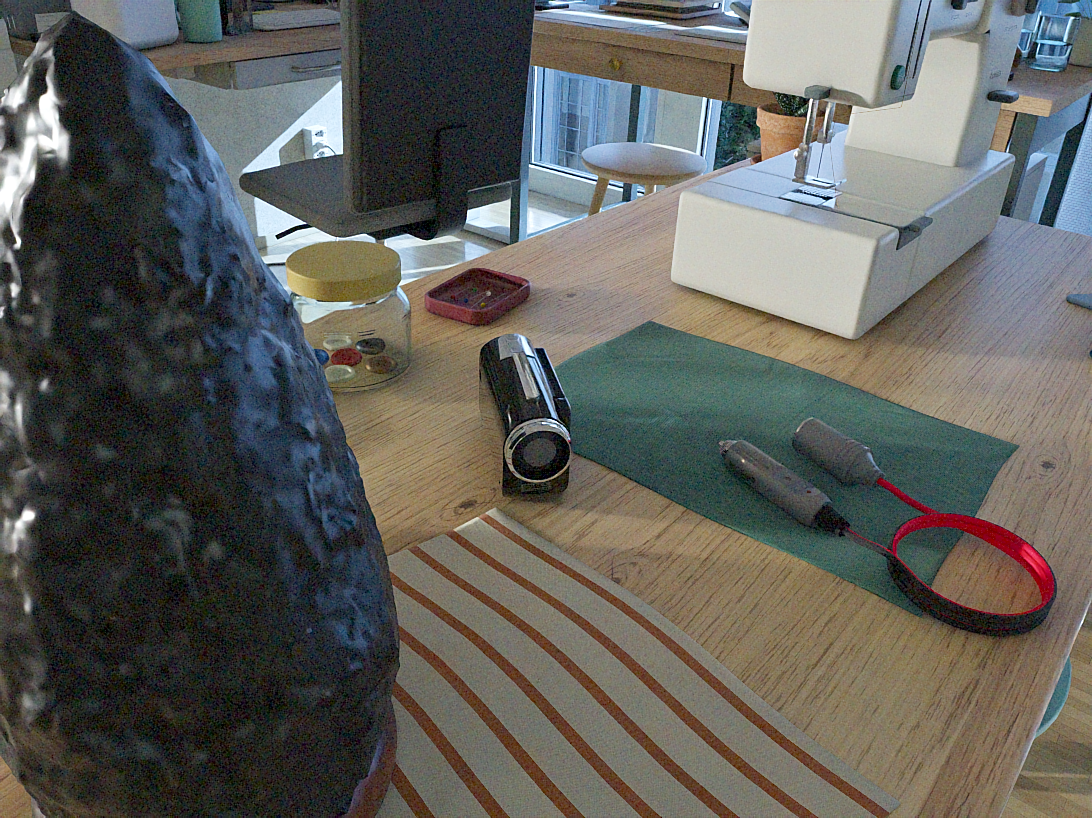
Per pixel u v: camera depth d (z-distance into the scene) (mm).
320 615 240
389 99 1633
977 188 812
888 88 630
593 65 2161
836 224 671
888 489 497
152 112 199
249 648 230
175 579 220
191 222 208
